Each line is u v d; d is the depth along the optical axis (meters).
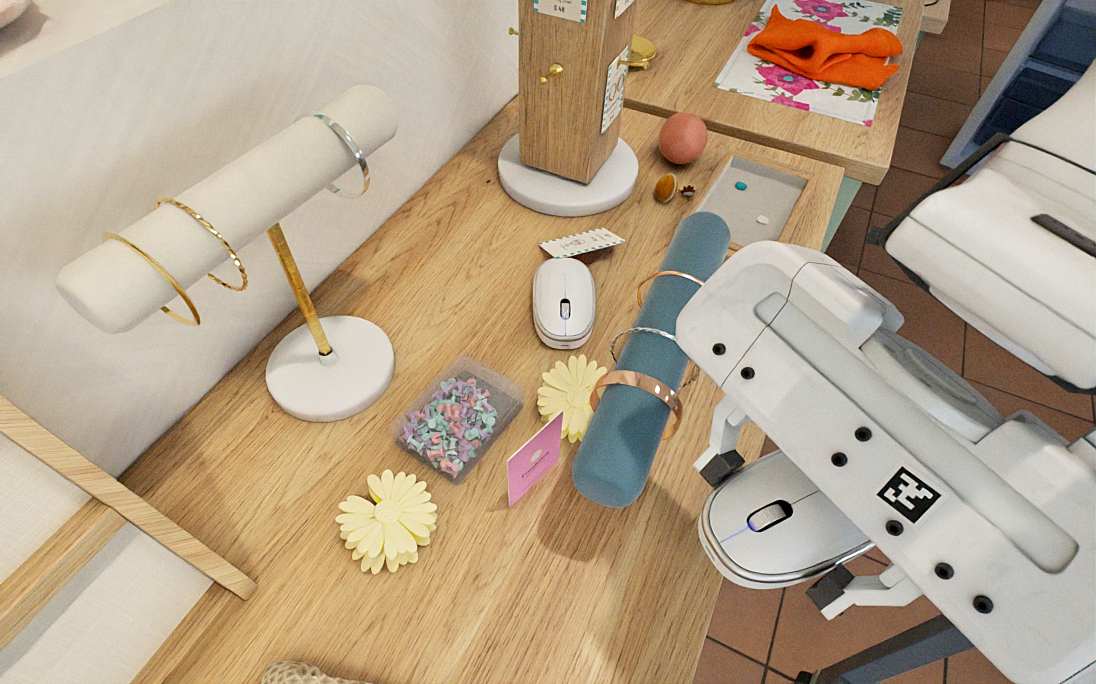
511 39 0.780
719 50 0.947
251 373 0.533
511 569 0.430
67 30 0.345
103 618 0.352
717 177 0.695
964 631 0.224
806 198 0.674
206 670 0.385
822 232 0.674
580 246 0.624
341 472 0.475
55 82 0.332
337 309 0.583
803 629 1.260
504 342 0.562
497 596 0.418
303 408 0.493
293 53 0.472
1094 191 0.177
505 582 0.424
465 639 0.400
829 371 0.257
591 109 0.602
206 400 0.514
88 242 0.382
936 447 0.230
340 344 0.534
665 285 0.461
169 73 0.388
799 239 0.665
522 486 0.453
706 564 0.436
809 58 0.900
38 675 0.327
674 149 0.710
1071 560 0.203
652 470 0.482
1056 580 0.205
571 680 0.387
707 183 0.687
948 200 0.170
